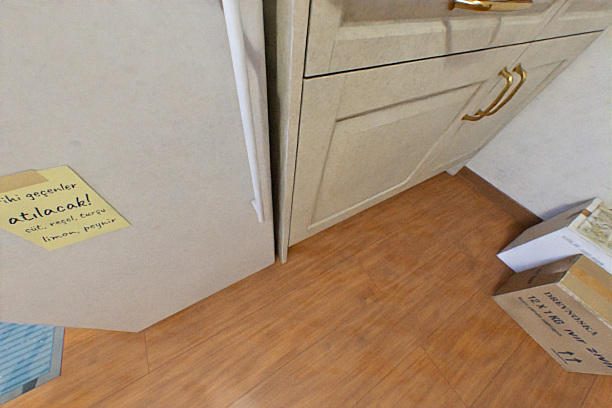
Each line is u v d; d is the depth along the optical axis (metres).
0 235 0.222
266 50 0.275
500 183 1.085
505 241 0.987
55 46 0.146
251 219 0.458
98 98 0.178
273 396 0.594
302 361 0.648
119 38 0.158
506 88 0.519
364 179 0.603
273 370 0.629
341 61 0.266
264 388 0.603
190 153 0.261
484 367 0.676
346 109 0.339
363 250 0.899
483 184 1.145
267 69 0.293
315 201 0.564
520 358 0.700
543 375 0.676
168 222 0.335
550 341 0.697
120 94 0.183
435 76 0.394
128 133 0.210
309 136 0.343
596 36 0.673
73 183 0.218
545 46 0.538
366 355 0.671
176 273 0.471
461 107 0.580
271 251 0.673
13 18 0.129
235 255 0.558
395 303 0.776
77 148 0.198
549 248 0.768
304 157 0.379
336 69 0.272
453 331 0.734
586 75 0.745
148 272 0.412
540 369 0.685
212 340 0.663
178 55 0.183
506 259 0.907
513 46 0.456
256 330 0.689
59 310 0.363
